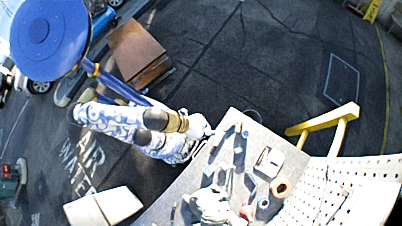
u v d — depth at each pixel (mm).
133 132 622
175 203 546
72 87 2402
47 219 1410
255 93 1453
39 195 1714
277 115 1265
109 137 1811
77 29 284
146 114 369
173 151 763
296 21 1630
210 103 1586
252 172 512
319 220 160
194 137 420
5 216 1671
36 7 229
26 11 221
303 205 272
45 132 2400
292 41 1534
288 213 310
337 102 1001
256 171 508
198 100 1649
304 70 1327
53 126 2365
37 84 2722
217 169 572
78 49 300
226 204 461
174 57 2042
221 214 334
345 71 1057
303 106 1182
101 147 1780
